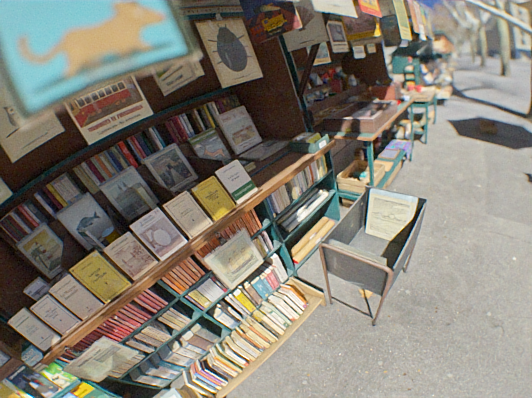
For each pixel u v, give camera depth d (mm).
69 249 850
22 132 465
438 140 2628
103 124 664
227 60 914
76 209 960
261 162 1304
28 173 836
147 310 820
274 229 1213
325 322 1184
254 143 1645
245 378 898
